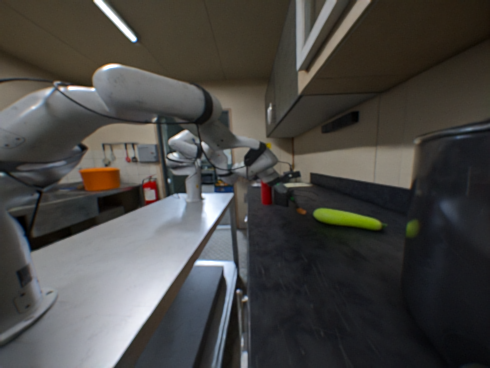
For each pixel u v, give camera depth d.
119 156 1.883
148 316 0.227
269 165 0.445
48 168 0.239
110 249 0.412
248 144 0.390
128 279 0.301
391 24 0.291
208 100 0.269
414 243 0.173
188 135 0.664
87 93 0.255
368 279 0.252
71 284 0.293
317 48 0.405
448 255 0.133
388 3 0.251
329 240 0.376
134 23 1.018
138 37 1.107
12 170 0.203
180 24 1.037
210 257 1.409
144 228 0.541
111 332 0.206
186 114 0.261
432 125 0.451
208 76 1.670
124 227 0.556
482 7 0.264
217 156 0.717
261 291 0.235
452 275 0.130
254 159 0.428
